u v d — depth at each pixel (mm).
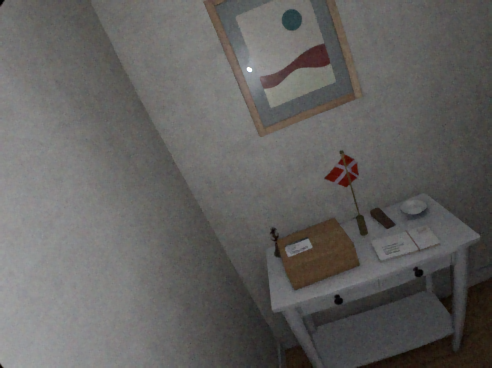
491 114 1023
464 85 977
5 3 437
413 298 1339
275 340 1527
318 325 1520
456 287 967
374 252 975
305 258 939
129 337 511
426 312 1240
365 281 885
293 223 1228
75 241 478
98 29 845
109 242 568
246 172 1121
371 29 901
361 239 1064
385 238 997
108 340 458
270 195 1167
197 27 896
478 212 1223
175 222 905
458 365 1096
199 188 1149
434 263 911
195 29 899
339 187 1155
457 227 902
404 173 1132
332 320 1505
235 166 1109
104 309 481
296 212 1204
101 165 637
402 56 938
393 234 1014
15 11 474
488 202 1201
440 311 1209
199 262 967
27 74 486
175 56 934
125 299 546
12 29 462
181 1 860
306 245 997
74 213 501
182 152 1082
